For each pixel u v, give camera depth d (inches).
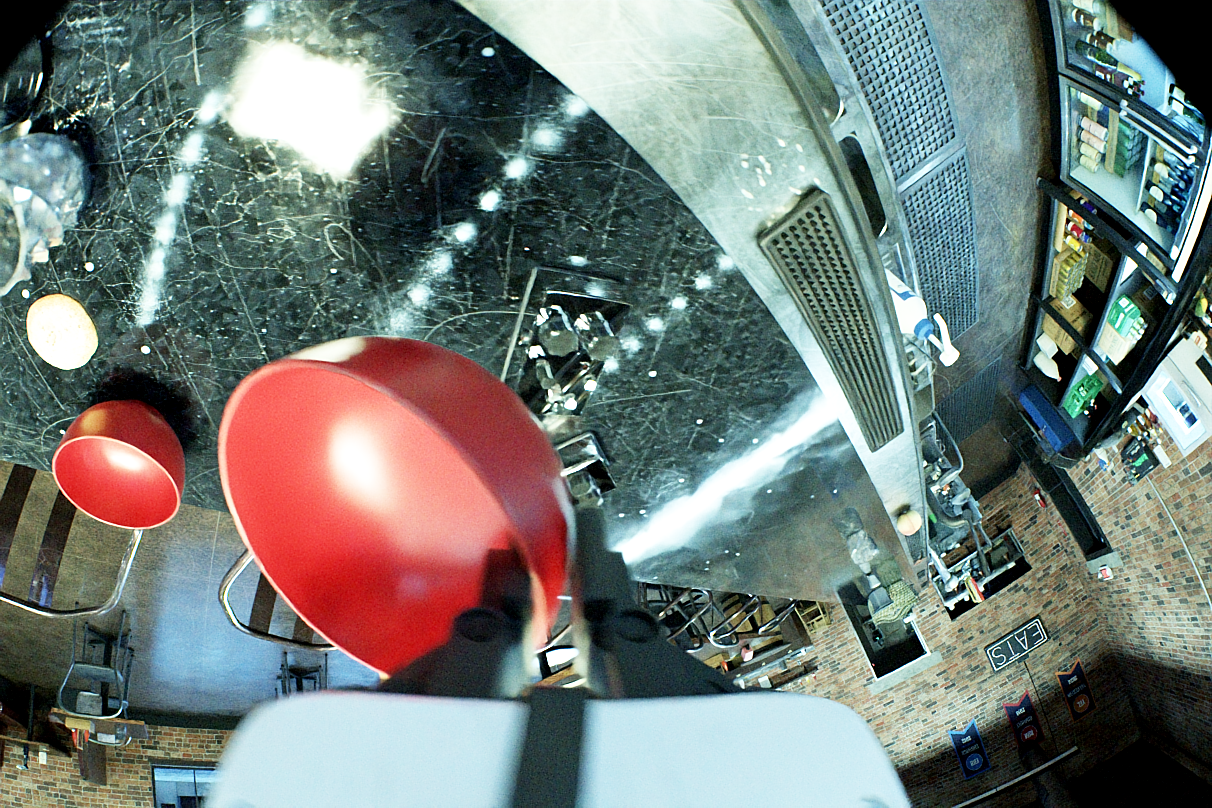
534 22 5.97
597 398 17.06
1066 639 177.33
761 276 14.32
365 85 5.93
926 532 63.95
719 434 21.53
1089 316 63.81
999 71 26.49
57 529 19.16
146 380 9.26
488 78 6.68
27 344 5.77
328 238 8.75
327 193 7.77
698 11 6.09
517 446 4.04
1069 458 116.55
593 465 18.13
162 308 7.92
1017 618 206.31
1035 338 86.60
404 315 11.54
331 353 3.46
